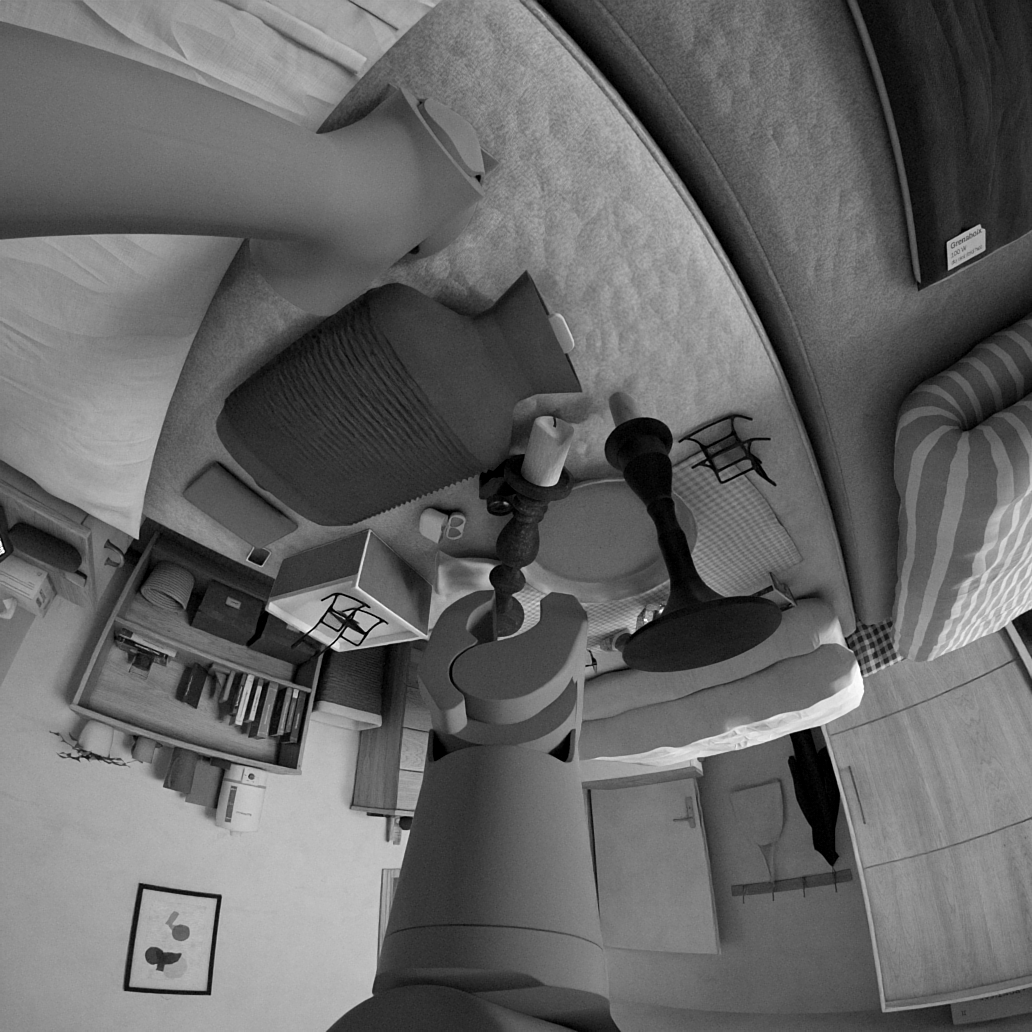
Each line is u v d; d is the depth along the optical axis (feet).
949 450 0.901
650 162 0.742
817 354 1.102
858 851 4.042
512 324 0.905
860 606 2.791
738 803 7.269
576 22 0.552
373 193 0.430
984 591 1.437
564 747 0.509
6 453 0.882
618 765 5.530
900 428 1.091
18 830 2.243
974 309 0.854
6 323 0.536
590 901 0.291
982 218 0.585
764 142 0.650
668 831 7.687
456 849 0.311
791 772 6.884
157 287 0.665
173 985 2.423
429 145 0.411
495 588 1.584
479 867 0.290
